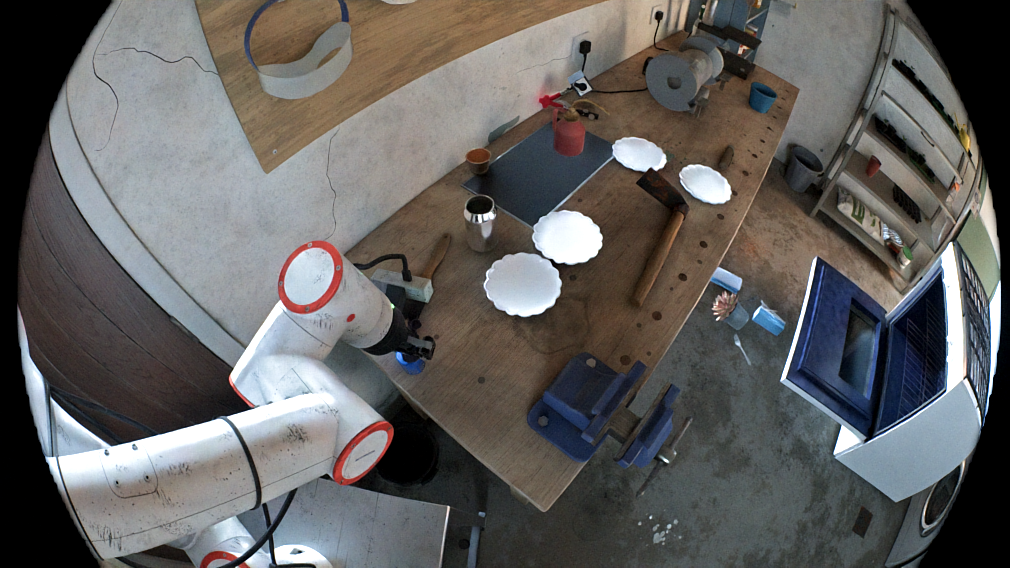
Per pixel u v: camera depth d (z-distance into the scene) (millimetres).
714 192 956
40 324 263
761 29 1848
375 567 512
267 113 522
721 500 1341
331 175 726
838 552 1095
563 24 980
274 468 256
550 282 812
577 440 642
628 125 1118
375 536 541
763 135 1135
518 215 917
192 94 405
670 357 1690
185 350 624
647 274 798
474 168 962
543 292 800
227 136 499
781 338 1714
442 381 716
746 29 1750
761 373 1625
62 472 83
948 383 691
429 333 767
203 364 680
